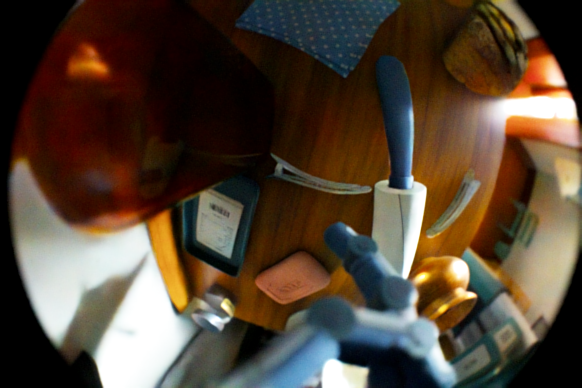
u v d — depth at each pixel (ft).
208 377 0.568
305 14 0.385
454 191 0.498
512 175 2.332
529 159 1.589
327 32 0.401
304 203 0.601
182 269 0.789
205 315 0.599
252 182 0.557
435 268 0.447
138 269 0.482
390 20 0.347
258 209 0.633
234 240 0.663
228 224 0.641
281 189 0.598
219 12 0.407
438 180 0.501
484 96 0.341
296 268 0.587
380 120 0.484
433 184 0.509
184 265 0.809
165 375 0.422
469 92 0.364
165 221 0.619
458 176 0.478
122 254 0.394
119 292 0.338
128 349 0.249
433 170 0.495
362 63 0.434
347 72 0.451
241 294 0.812
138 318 0.411
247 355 1.043
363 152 0.523
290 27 0.407
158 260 0.582
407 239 0.411
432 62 0.372
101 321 0.178
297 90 0.495
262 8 0.373
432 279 0.426
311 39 0.416
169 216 0.644
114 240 0.357
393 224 0.419
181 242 0.769
